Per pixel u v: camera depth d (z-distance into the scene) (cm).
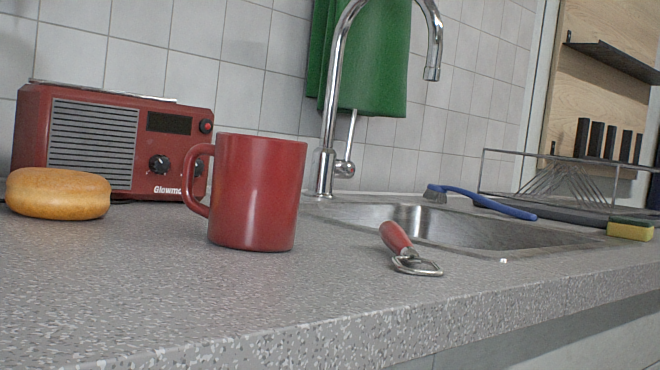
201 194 88.9
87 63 94.5
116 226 64.9
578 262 80.7
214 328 36.6
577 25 212.0
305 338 39.9
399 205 130.4
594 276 74.9
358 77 127.5
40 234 56.3
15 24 86.6
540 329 76.1
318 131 131.7
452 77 164.7
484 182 183.6
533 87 200.6
